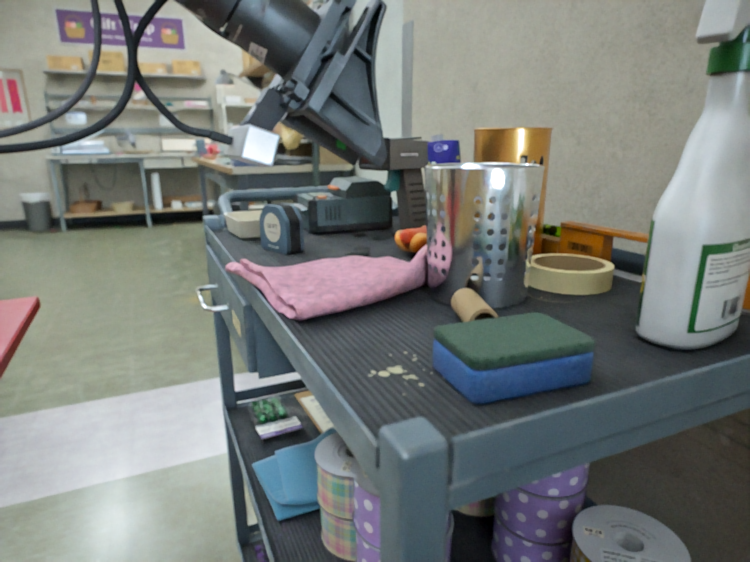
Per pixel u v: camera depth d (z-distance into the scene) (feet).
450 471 0.804
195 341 8.950
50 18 19.970
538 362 1.064
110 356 8.356
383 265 1.984
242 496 3.691
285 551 2.264
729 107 1.207
